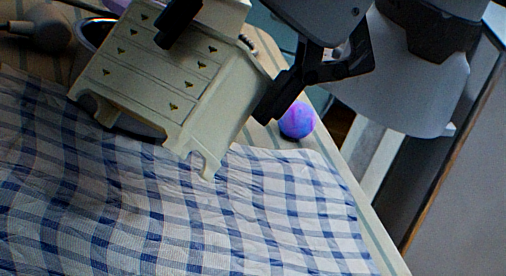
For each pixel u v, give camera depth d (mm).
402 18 1068
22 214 621
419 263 2091
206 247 691
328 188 880
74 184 683
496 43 1942
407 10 1064
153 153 781
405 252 2064
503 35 1948
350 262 773
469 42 1102
